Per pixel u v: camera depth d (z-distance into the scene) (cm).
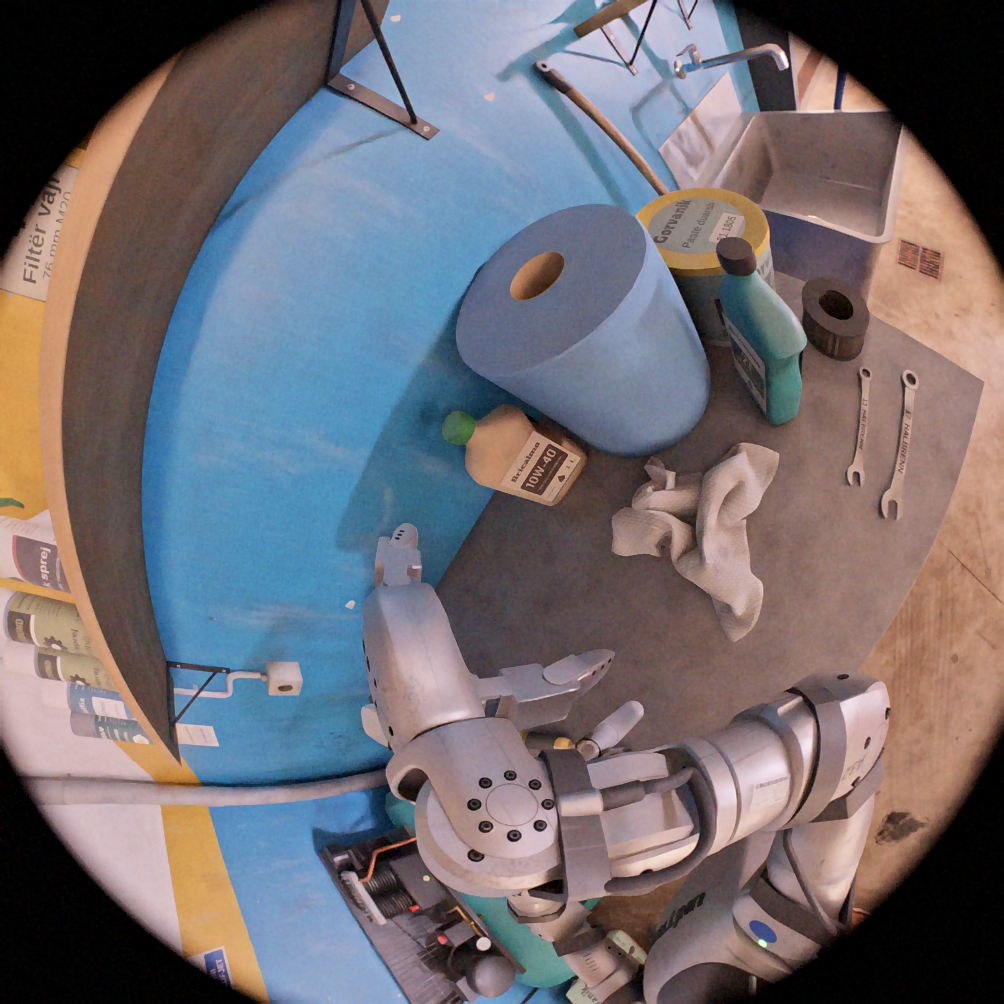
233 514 36.8
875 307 51.1
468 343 33.7
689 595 36.5
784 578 28.2
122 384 13.1
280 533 43.2
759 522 31.8
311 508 44.4
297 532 45.0
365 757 123.0
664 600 38.7
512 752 8.9
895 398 17.1
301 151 15.2
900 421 16.8
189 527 32.8
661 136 28.9
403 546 20.1
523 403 55.3
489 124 21.9
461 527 64.8
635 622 40.8
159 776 47.5
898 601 15.3
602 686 41.5
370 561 56.7
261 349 28.5
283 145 13.4
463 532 65.9
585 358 25.0
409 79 12.9
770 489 31.2
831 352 24.0
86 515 10.5
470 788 7.2
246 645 49.4
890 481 18.3
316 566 50.4
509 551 58.6
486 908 59.7
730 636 30.6
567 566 50.1
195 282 18.4
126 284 7.6
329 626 60.0
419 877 69.0
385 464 47.7
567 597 48.9
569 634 47.3
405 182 24.5
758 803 5.2
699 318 33.9
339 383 36.9
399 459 48.6
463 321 35.6
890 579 16.8
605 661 16.7
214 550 37.1
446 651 12.6
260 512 39.5
